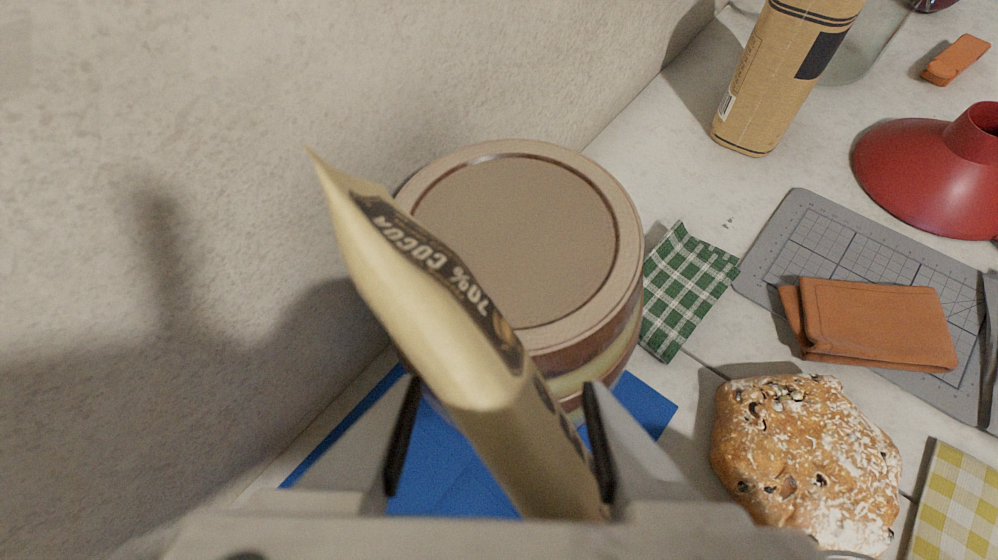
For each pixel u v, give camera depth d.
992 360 0.325
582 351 0.186
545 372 0.188
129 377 0.195
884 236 0.385
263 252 0.215
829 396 0.293
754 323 0.355
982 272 0.365
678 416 0.324
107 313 0.173
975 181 0.372
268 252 0.217
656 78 0.500
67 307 0.161
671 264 0.366
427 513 0.299
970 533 0.278
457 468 0.312
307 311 0.262
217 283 0.204
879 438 0.280
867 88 0.478
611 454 0.087
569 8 0.301
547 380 0.195
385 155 0.242
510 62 0.283
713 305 0.364
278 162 0.195
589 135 0.447
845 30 0.331
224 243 0.196
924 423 0.315
